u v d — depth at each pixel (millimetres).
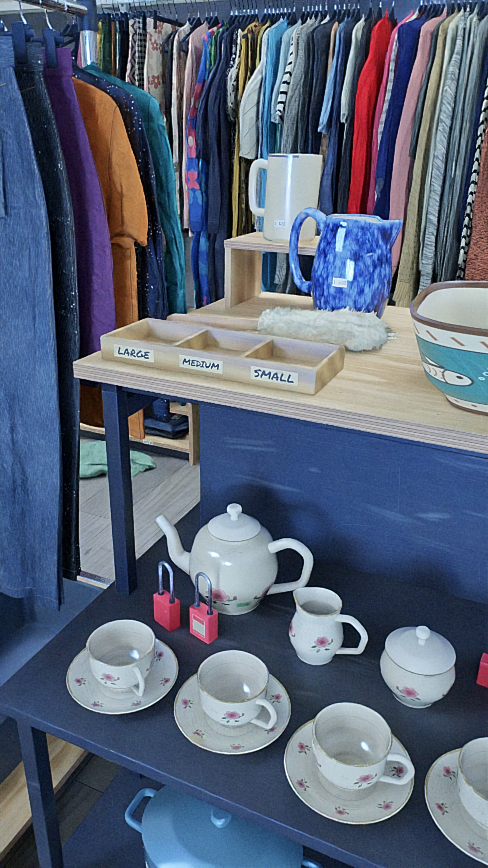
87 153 1047
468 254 1882
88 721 814
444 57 1779
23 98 992
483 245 1862
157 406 1337
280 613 1008
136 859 1066
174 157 2223
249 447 1114
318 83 1950
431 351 702
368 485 1047
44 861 979
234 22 2152
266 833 990
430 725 819
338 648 899
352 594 1054
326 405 750
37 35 2916
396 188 1897
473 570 1025
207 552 960
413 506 1028
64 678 878
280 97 1940
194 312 1141
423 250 1919
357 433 790
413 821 703
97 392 1318
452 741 798
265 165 1125
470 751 717
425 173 1937
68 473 1220
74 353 1114
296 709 838
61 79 1026
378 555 1086
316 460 1070
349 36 1966
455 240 1968
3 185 992
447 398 762
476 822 697
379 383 823
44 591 1280
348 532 1094
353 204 1938
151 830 1005
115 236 1175
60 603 1296
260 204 2103
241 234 2235
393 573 1086
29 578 1308
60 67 1017
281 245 1092
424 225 1931
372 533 1076
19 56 963
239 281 1188
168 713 828
